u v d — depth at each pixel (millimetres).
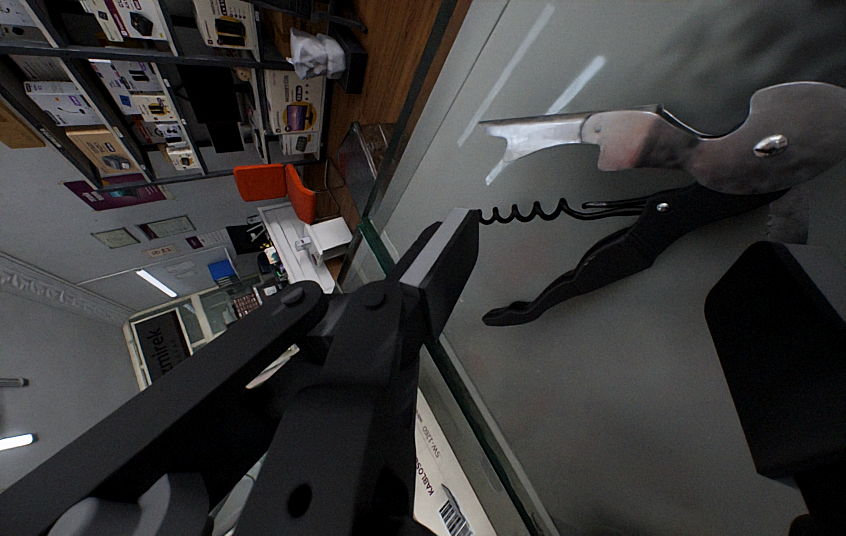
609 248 79
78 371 2889
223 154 2579
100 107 1478
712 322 57
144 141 2116
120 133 1635
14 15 1100
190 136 1869
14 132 1357
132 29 1312
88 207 2346
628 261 76
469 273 83
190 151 2015
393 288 53
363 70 1712
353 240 293
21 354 2347
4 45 1130
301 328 52
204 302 5154
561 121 76
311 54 1483
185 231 3219
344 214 2923
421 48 1297
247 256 4485
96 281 3177
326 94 2136
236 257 4332
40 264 2591
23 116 1352
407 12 1290
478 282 162
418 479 237
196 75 1673
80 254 2729
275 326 50
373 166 1436
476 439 235
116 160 1786
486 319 136
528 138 85
